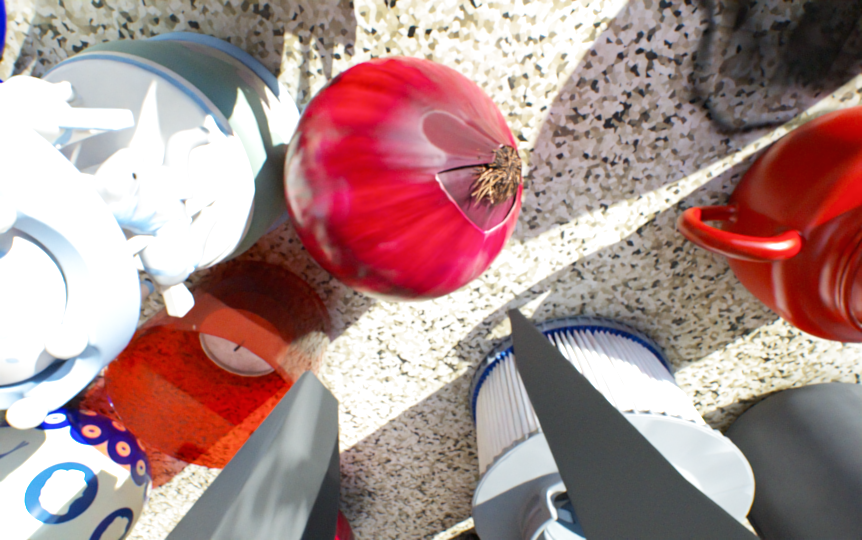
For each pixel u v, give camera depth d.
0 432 0.209
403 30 0.152
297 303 0.210
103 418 0.236
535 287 0.200
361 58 0.157
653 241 0.187
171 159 0.102
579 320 0.203
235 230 0.139
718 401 0.230
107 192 0.085
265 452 0.065
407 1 0.148
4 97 0.092
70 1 0.152
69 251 0.073
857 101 0.157
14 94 0.093
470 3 0.147
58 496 0.198
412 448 0.257
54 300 0.077
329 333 0.218
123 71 0.117
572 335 0.207
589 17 0.148
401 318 0.212
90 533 0.205
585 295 0.201
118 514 0.219
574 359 0.185
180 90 0.120
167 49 0.127
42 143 0.073
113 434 0.230
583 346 0.191
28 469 0.197
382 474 0.270
